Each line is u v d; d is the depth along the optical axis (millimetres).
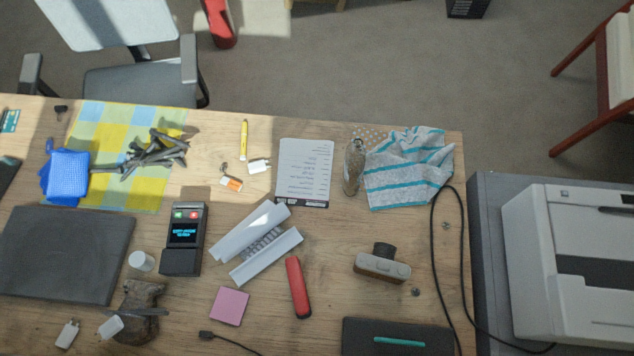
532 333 797
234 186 999
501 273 939
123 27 1394
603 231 806
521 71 2089
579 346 869
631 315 699
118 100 1465
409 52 2154
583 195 840
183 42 1317
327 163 1035
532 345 871
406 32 2216
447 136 1068
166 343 854
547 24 2230
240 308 874
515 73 2083
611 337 684
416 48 2165
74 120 1105
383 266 832
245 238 907
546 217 820
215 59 2149
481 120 1960
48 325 873
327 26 2243
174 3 2336
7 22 2286
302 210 982
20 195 1008
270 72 2106
